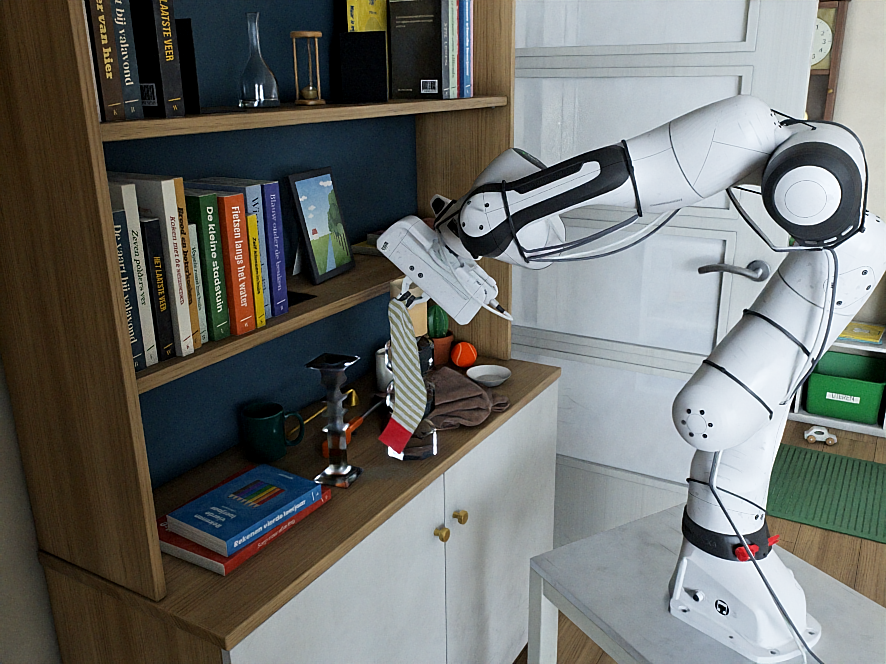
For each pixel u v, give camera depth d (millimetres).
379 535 1368
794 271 986
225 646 1063
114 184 1030
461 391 1694
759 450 1133
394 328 1309
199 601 1131
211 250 1167
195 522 1241
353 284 1516
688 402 1046
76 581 1228
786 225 910
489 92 1878
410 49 1647
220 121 1113
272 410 1575
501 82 1856
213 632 1069
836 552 2602
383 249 1283
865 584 2439
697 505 1157
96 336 1028
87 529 1170
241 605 1121
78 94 917
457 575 1664
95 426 1086
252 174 1537
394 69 1679
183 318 1126
